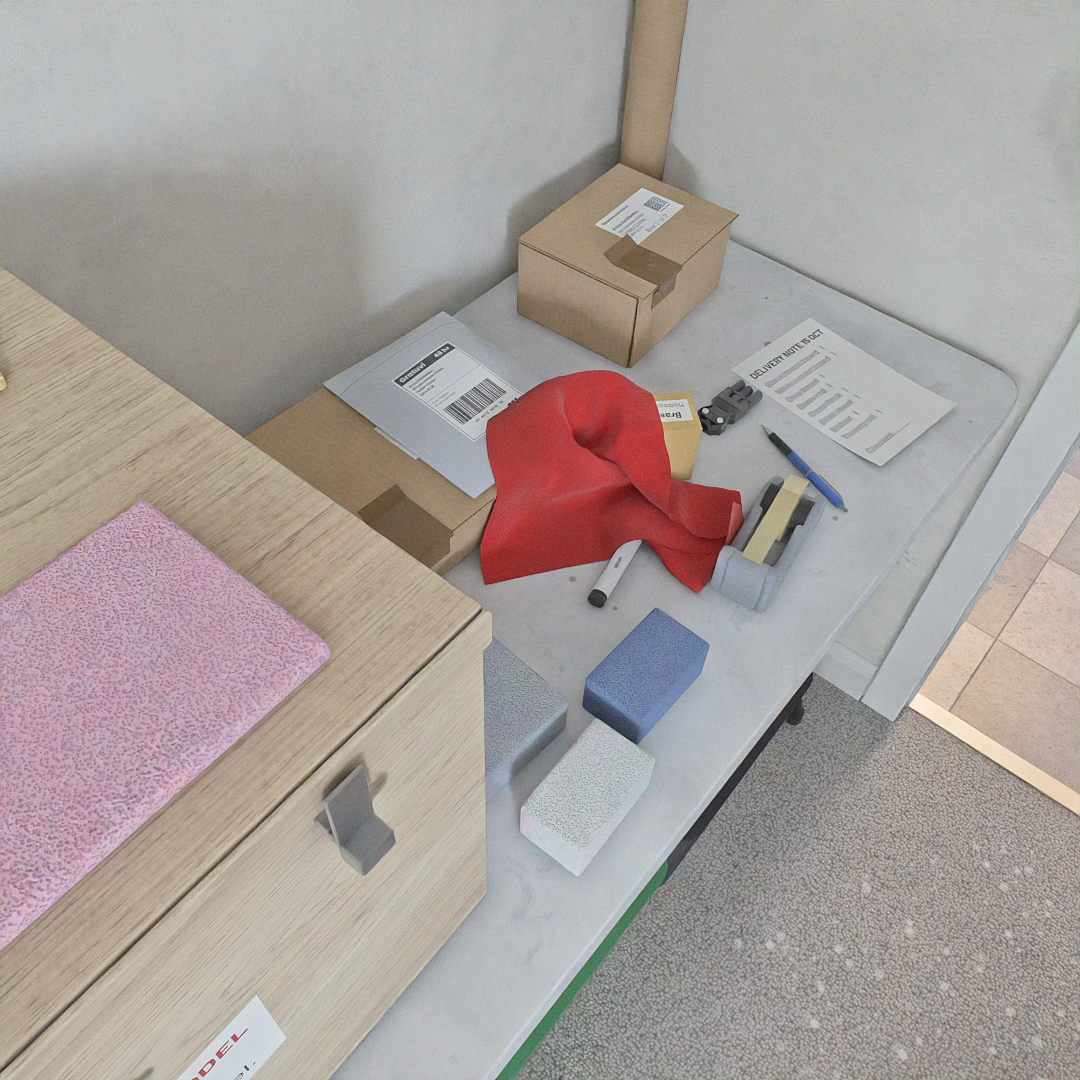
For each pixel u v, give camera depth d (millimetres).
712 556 974
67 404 533
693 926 1483
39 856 369
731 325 1205
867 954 1467
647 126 1230
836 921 1495
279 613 440
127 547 460
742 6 1137
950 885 1536
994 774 1656
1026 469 1239
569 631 920
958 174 1090
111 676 417
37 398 535
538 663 897
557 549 978
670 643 856
